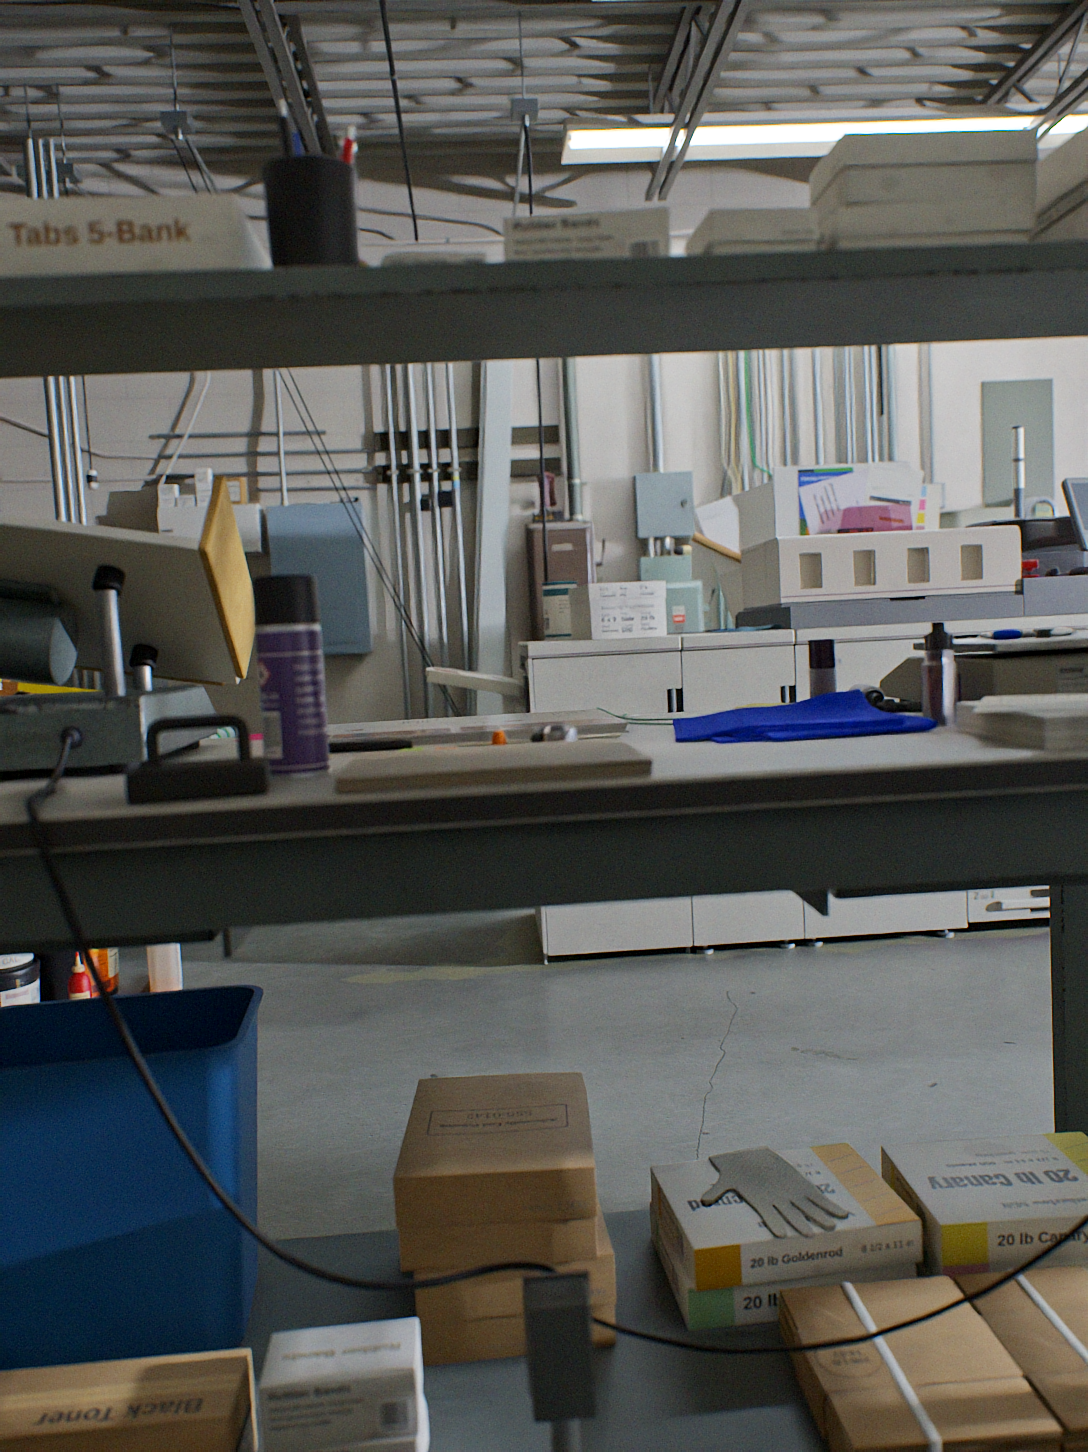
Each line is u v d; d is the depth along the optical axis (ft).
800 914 11.875
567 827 3.496
